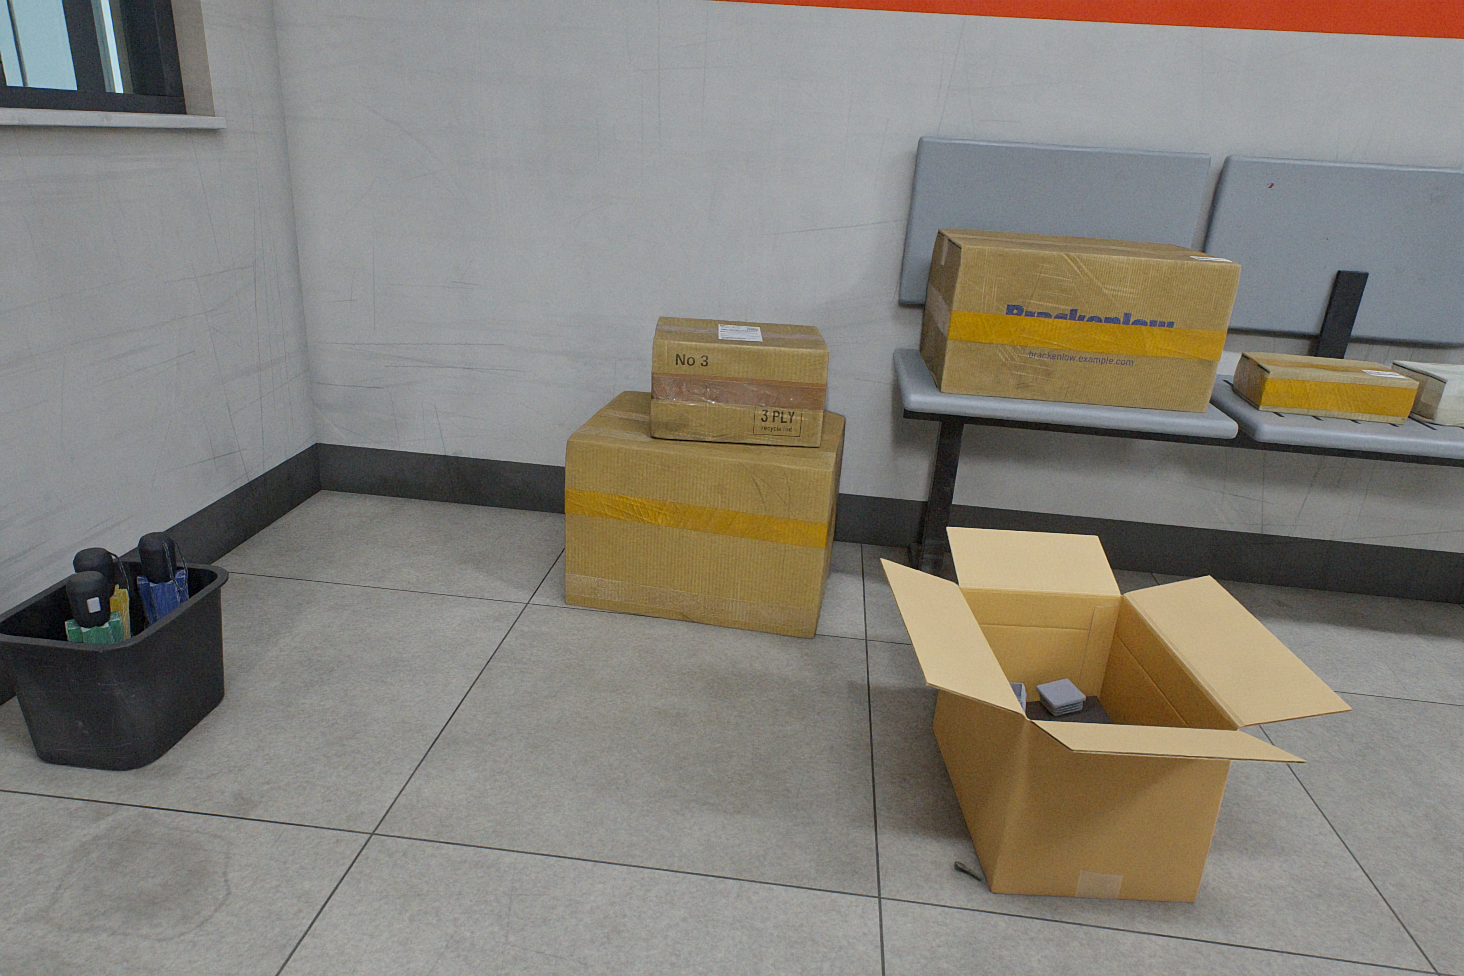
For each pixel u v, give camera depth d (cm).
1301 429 146.8
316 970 96.4
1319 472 190.2
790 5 171.4
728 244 186.7
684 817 120.7
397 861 110.7
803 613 163.5
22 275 130.5
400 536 193.8
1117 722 134.7
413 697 141.4
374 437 208.6
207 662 132.1
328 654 150.9
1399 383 149.9
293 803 118.8
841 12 170.9
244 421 183.3
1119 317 146.6
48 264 134.6
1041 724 101.8
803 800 125.2
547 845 114.6
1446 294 172.8
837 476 173.0
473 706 140.2
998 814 111.0
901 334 189.3
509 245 191.2
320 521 198.2
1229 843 123.1
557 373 199.3
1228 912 111.9
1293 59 166.4
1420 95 166.4
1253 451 190.1
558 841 115.3
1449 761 143.8
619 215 187.0
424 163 187.4
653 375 159.6
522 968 98.0
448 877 108.9
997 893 112.1
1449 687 164.4
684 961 100.1
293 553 183.5
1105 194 172.7
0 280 127.2
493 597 172.0
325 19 180.3
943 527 177.7
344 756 127.8
